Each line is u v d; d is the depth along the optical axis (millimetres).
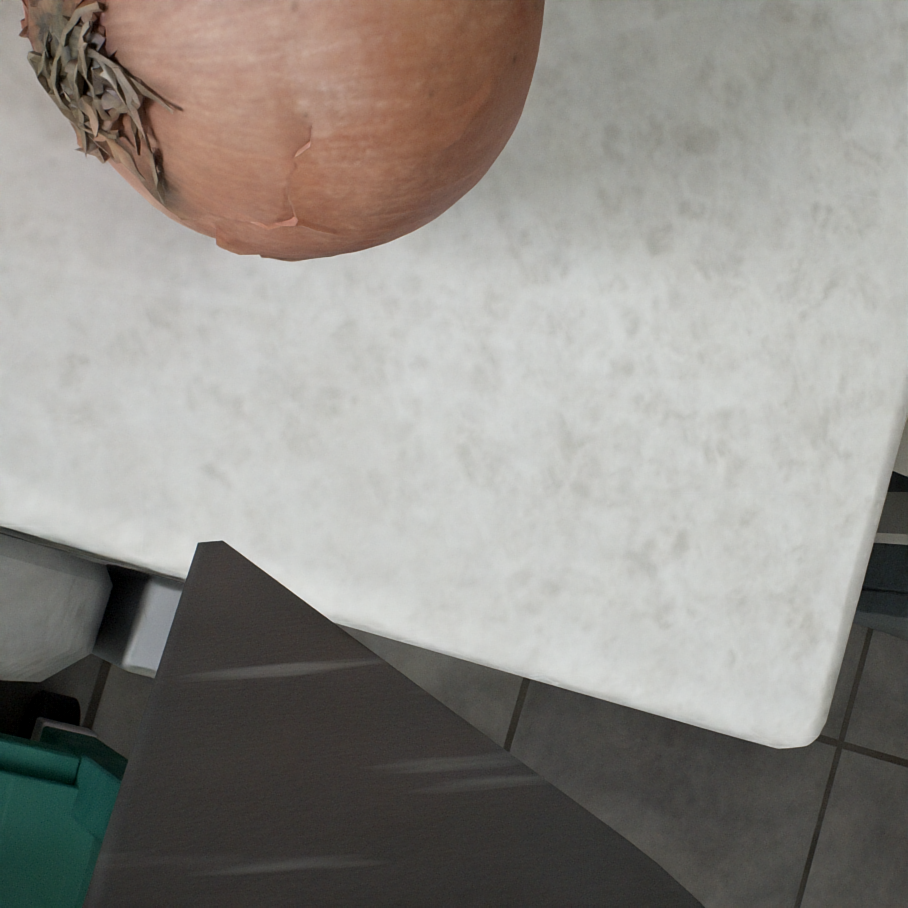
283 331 274
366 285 281
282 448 274
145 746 64
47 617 419
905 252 338
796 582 327
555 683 309
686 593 314
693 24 311
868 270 334
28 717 1122
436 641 293
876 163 334
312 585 278
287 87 204
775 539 324
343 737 64
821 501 330
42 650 425
